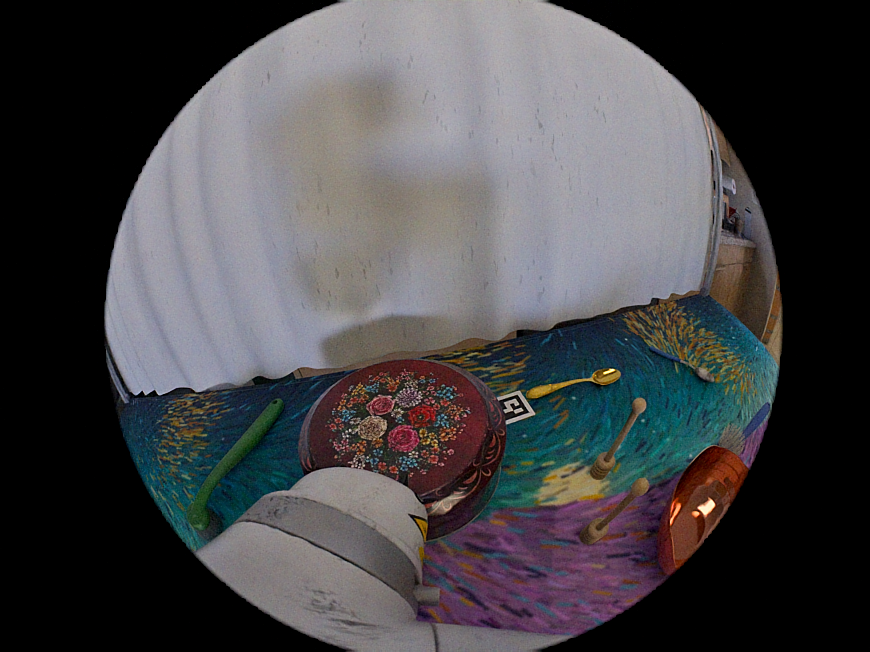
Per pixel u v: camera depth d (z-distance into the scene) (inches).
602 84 10.05
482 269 15.21
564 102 10.90
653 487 7.77
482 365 15.61
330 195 11.67
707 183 14.70
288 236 11.99
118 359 10.88
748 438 6.71
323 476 4.59
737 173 32.30
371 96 9.70
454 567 6.90
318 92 8.75
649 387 12.40
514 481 9.66
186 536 5.15
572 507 8.22
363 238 13.42
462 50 8.76
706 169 13.91
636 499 7.63
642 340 15.76
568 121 11.59
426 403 9.74
